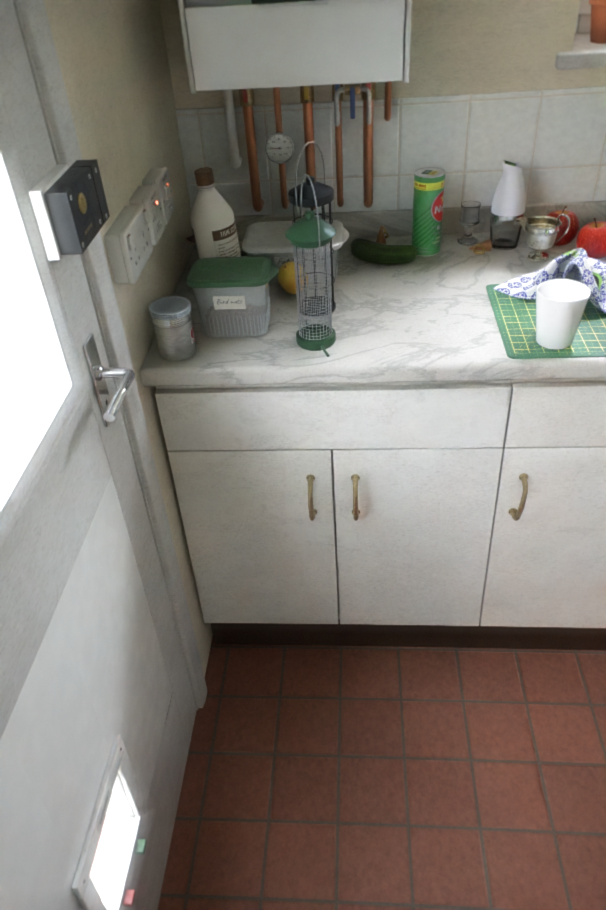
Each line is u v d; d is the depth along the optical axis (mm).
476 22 1519
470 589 1701
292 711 1798
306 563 1680
